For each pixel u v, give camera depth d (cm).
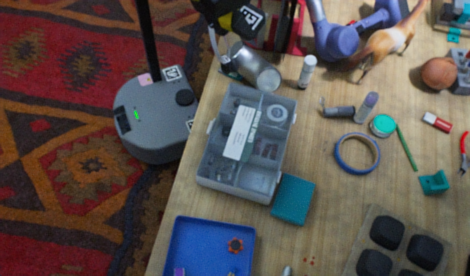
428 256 73.3
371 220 78.9
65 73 183.1
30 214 152.0
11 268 142.8
